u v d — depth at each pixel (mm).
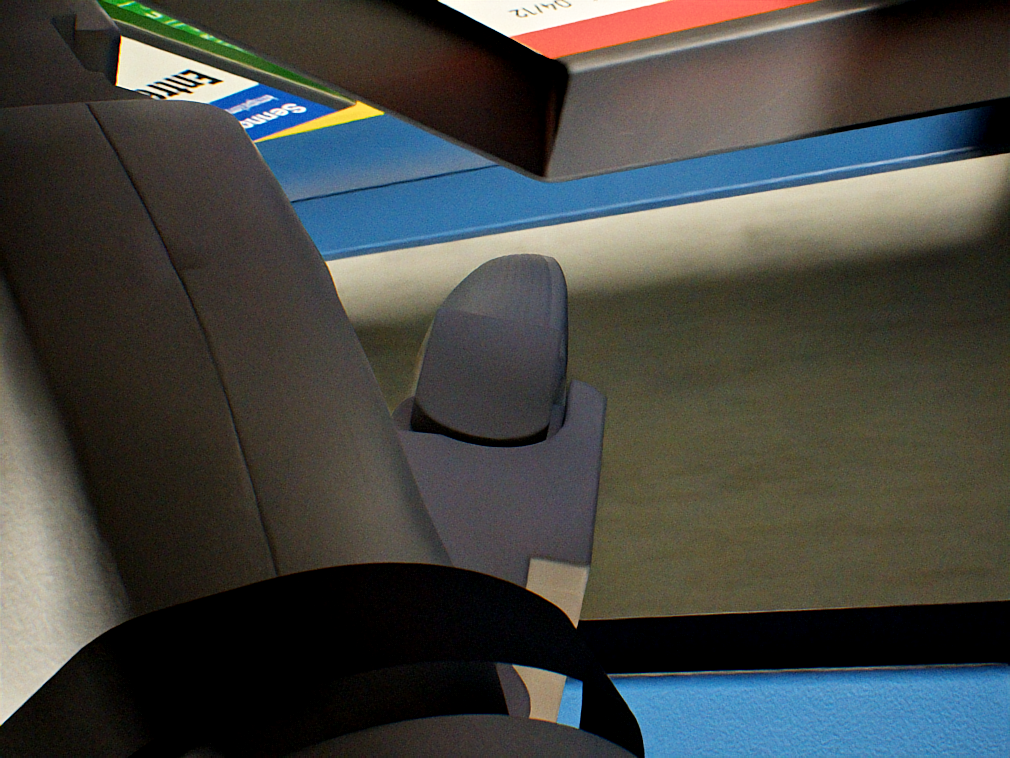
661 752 353
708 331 1011
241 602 163
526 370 245
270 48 782
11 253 184
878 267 971
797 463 970
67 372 175
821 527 956
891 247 970
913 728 331
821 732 339
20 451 172
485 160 1041
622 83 894
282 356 184
